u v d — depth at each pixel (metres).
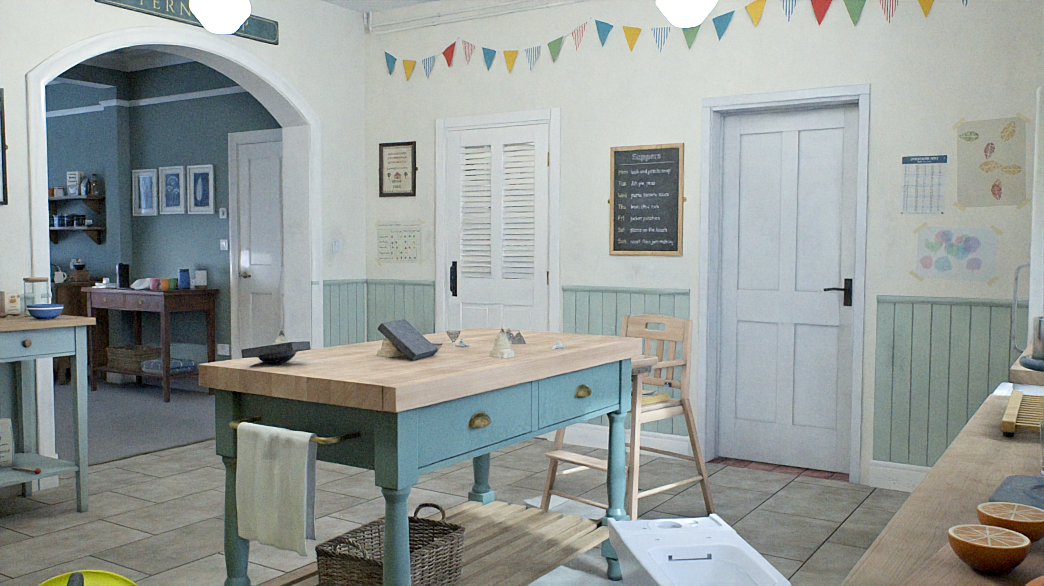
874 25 4.634
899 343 4.636
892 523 1.145
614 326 5.517
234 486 2.643
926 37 4.505
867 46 4.657
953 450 1.554
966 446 1.585
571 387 3.024
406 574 2.325
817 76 4.800
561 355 2.890
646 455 5.414
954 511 1.197
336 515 4.199
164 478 4.844
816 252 5.016
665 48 5.257
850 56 4.705
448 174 6.156
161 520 4.112
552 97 5.683
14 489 4.497
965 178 4.439
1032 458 1.497
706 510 4.300
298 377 2.400
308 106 6.039
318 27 6.123
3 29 4.390
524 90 5.792
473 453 2.563
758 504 4.404
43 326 3.999
